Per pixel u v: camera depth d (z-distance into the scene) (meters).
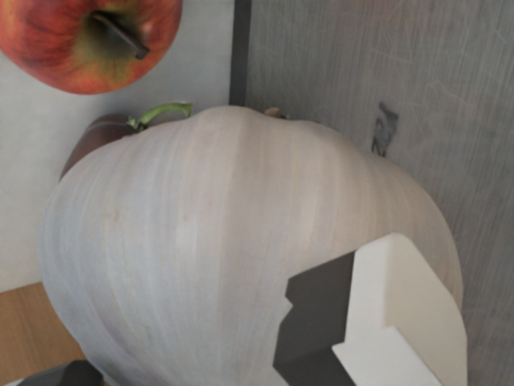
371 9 0.294
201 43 0.426
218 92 0.447
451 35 0.259
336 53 0.321
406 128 0.292
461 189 0.272
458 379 0.126
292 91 0.360
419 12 0.270
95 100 0.424
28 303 0.473
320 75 0.336
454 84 0.263
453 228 0.281
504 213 0.256
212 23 0.421
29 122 0.419
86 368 0.154
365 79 0.308
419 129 0.285
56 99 0.417
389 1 0.283
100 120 0.422
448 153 0.274
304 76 0.348
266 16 0.365
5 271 0.470
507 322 0.267
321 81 0.336
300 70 0.349
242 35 0.397
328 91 0.333
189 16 0.414
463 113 0.263
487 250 0.268
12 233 0.456
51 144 0.431
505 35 0.238
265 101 0.386
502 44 0.240
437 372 0.122
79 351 0.457
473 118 0.259
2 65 0.396
